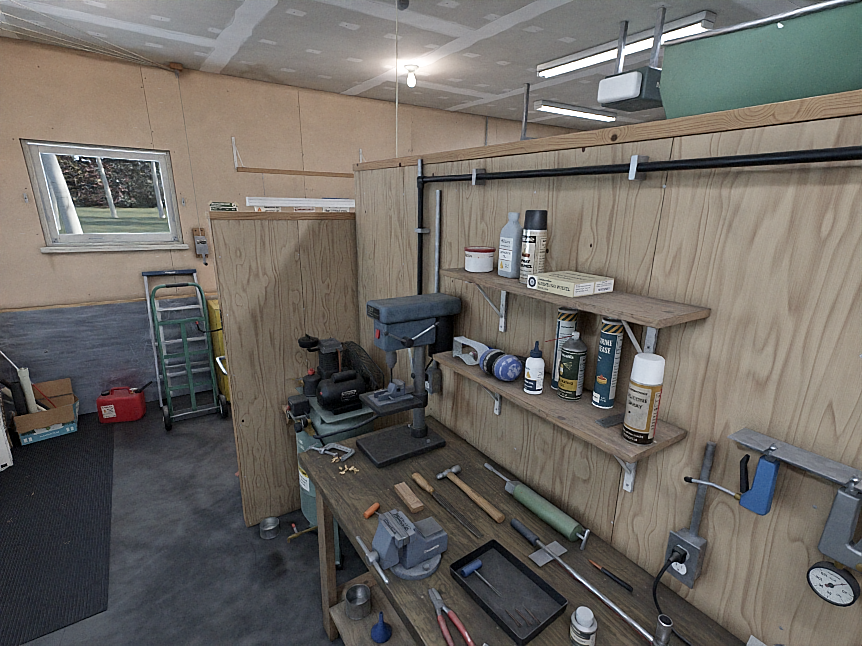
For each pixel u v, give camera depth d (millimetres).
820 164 819
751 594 1025
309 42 3020
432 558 1241
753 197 908
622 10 2452
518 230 1315
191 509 2746
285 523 2634
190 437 3556
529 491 1469
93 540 2499
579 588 1177
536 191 1371
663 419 1133
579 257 1273
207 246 4013
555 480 1481
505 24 2645
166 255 3971
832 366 845
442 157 1735
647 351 1129
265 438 2514
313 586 2215
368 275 2451
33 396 3418
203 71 3799
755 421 963
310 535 2544
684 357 1066
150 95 3653
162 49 3276
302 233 2349
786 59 1703
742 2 2366
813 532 909
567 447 1415
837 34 1544
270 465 2570
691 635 1063
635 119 5555
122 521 2645
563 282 1108
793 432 910
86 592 2178
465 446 1836
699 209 993
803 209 847
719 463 1037
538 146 1335
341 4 2425
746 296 942
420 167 1850
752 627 1034
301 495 2312
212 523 2631
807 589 934
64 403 3740
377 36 2877
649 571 1234
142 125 3670
